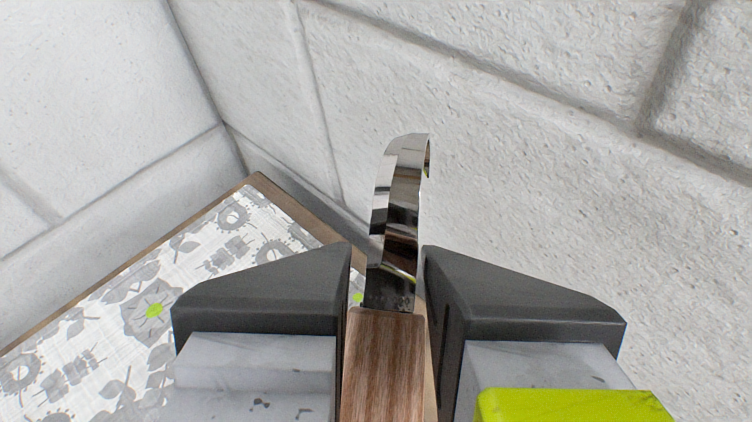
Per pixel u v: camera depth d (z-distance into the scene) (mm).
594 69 153
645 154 161
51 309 477
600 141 171
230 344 67
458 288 83
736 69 122
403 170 111
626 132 163
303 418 59
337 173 375
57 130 394
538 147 195
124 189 473
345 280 92
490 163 224
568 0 145
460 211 271
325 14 251
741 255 156
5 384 329
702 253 167
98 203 460
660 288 193
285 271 91
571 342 71
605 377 64
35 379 330
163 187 504
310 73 306
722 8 116
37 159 394
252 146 499
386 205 111
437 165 259
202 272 378
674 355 212
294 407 61
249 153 519
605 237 198
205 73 458
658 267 187
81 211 451
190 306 69
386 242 118
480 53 185
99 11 372
